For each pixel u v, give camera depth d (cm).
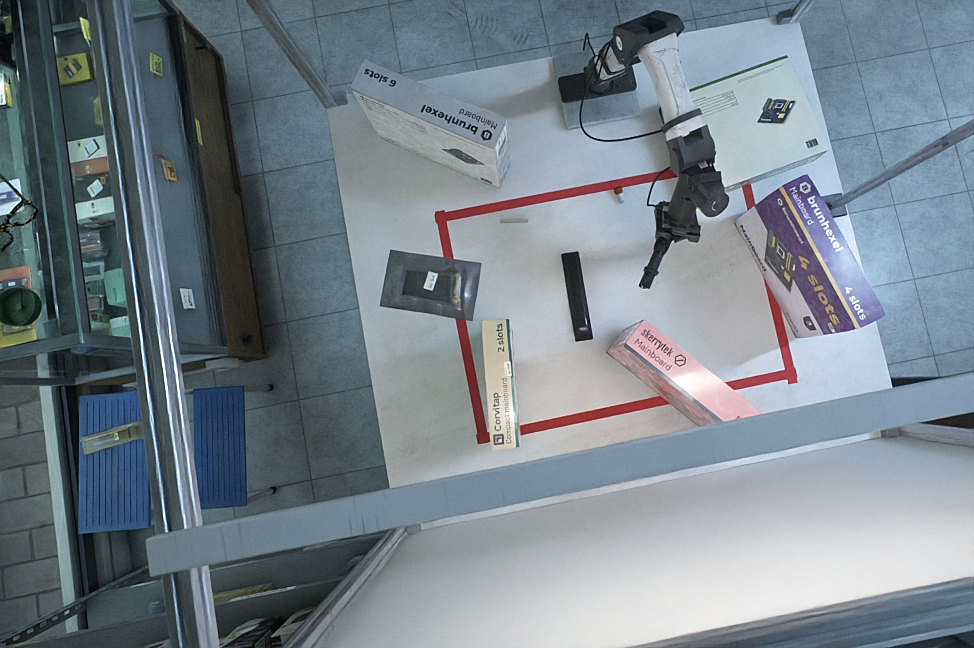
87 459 167.1
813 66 226.6
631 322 145.2
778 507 102.8
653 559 89.2
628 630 67.5
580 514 125.7
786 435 55.1
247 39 227.4
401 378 143.9
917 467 110.5
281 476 211.6
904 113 224.8
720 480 131.2
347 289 218.1
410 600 92.3
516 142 149.6
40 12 128.6
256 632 120.1
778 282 140.0
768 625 56.8
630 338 117.7
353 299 217.7
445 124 122.0
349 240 147.1
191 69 198.0
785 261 132.2
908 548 74.8
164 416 56.8
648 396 143.5
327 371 215.2
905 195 221.8
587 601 78.2
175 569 53.9
